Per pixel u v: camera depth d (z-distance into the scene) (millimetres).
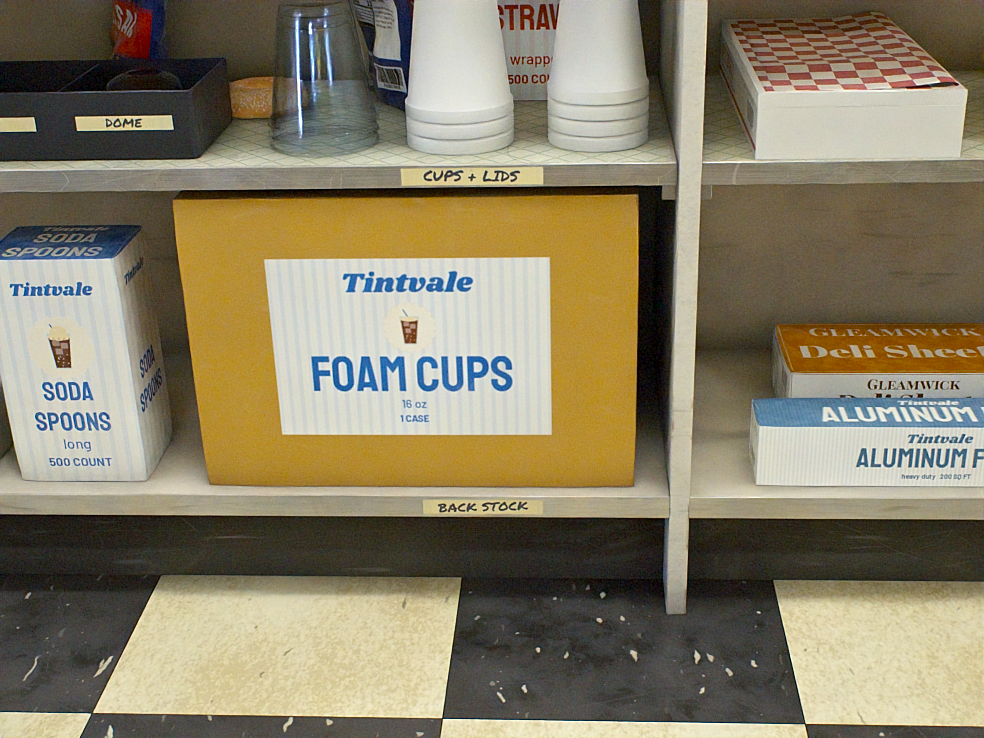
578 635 1275
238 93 1290
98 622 1316
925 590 1324
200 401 1253
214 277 1201
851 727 1146
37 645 1285
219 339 1226
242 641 1282
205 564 1380
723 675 1214
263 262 1192
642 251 1499
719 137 1193
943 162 1114
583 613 1306
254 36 1426
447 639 1275
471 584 1357
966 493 1238
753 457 1279
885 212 1465
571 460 1256
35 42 1443
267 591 1356
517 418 1241
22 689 1226
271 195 1177
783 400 1282
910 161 1115
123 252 1233
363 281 1194
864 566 1335
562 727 1157
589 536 1340
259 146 1210
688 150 1112
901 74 1134
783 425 1235
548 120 1187
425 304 1199
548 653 1251
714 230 1485
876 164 1118
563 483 1267
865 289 1502
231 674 1237
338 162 1157
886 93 1100
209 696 1209
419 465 1267
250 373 1238
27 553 1387
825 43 1267
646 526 1331
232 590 1359
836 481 1253
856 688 1193
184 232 1185
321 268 1191
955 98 1099
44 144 1180
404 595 1343
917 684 1195
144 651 1272
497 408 1238
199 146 1177
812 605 1307
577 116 1152
